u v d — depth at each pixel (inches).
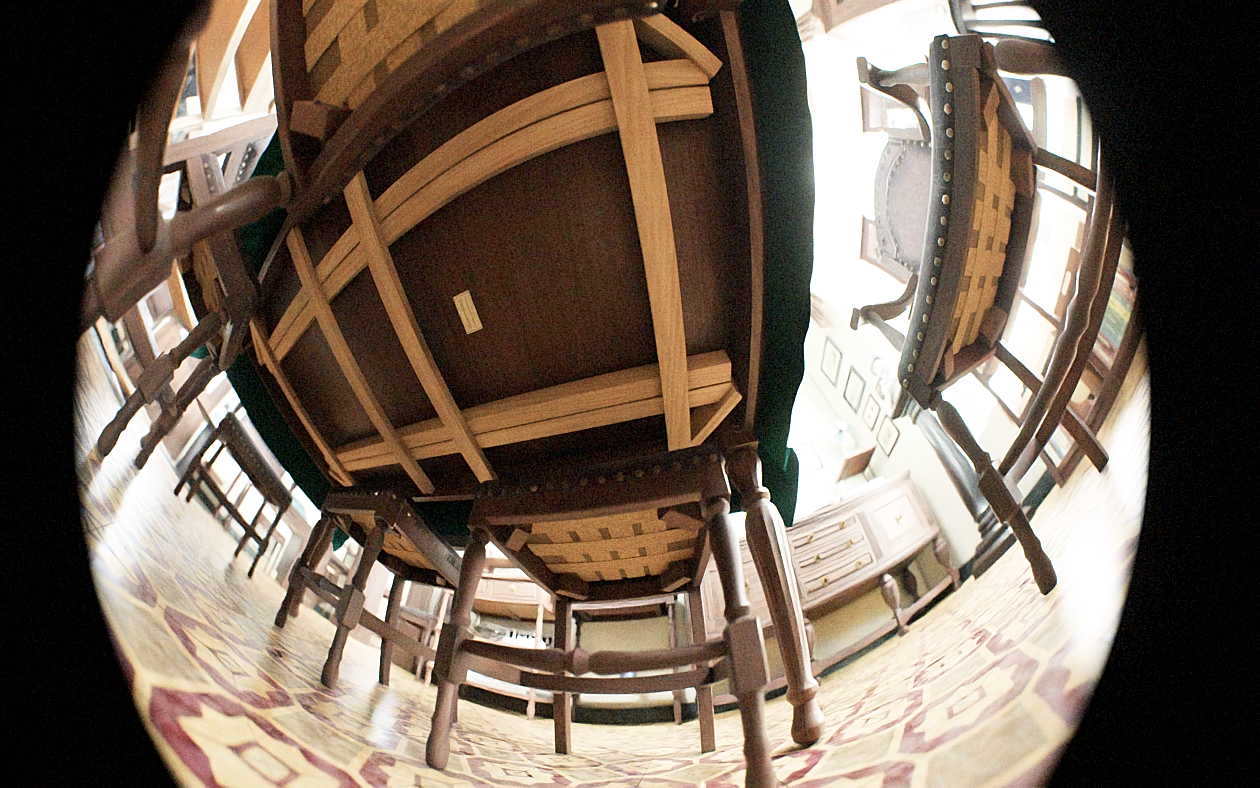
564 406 26.62
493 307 23.29
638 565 24.50
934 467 41.29
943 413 9.37
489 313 23.59
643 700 51.75
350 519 23.85
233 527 36.49
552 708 52.80
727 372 24.33
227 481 37.63
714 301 22.91
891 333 15.83
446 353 25.71
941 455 30.76
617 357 26.23
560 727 17.96
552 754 15.67
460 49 4.44
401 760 5.45
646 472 17.03
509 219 19.10
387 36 3.74
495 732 20.06
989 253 5.73
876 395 67.57
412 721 12.09
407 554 28.12
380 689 16.67
